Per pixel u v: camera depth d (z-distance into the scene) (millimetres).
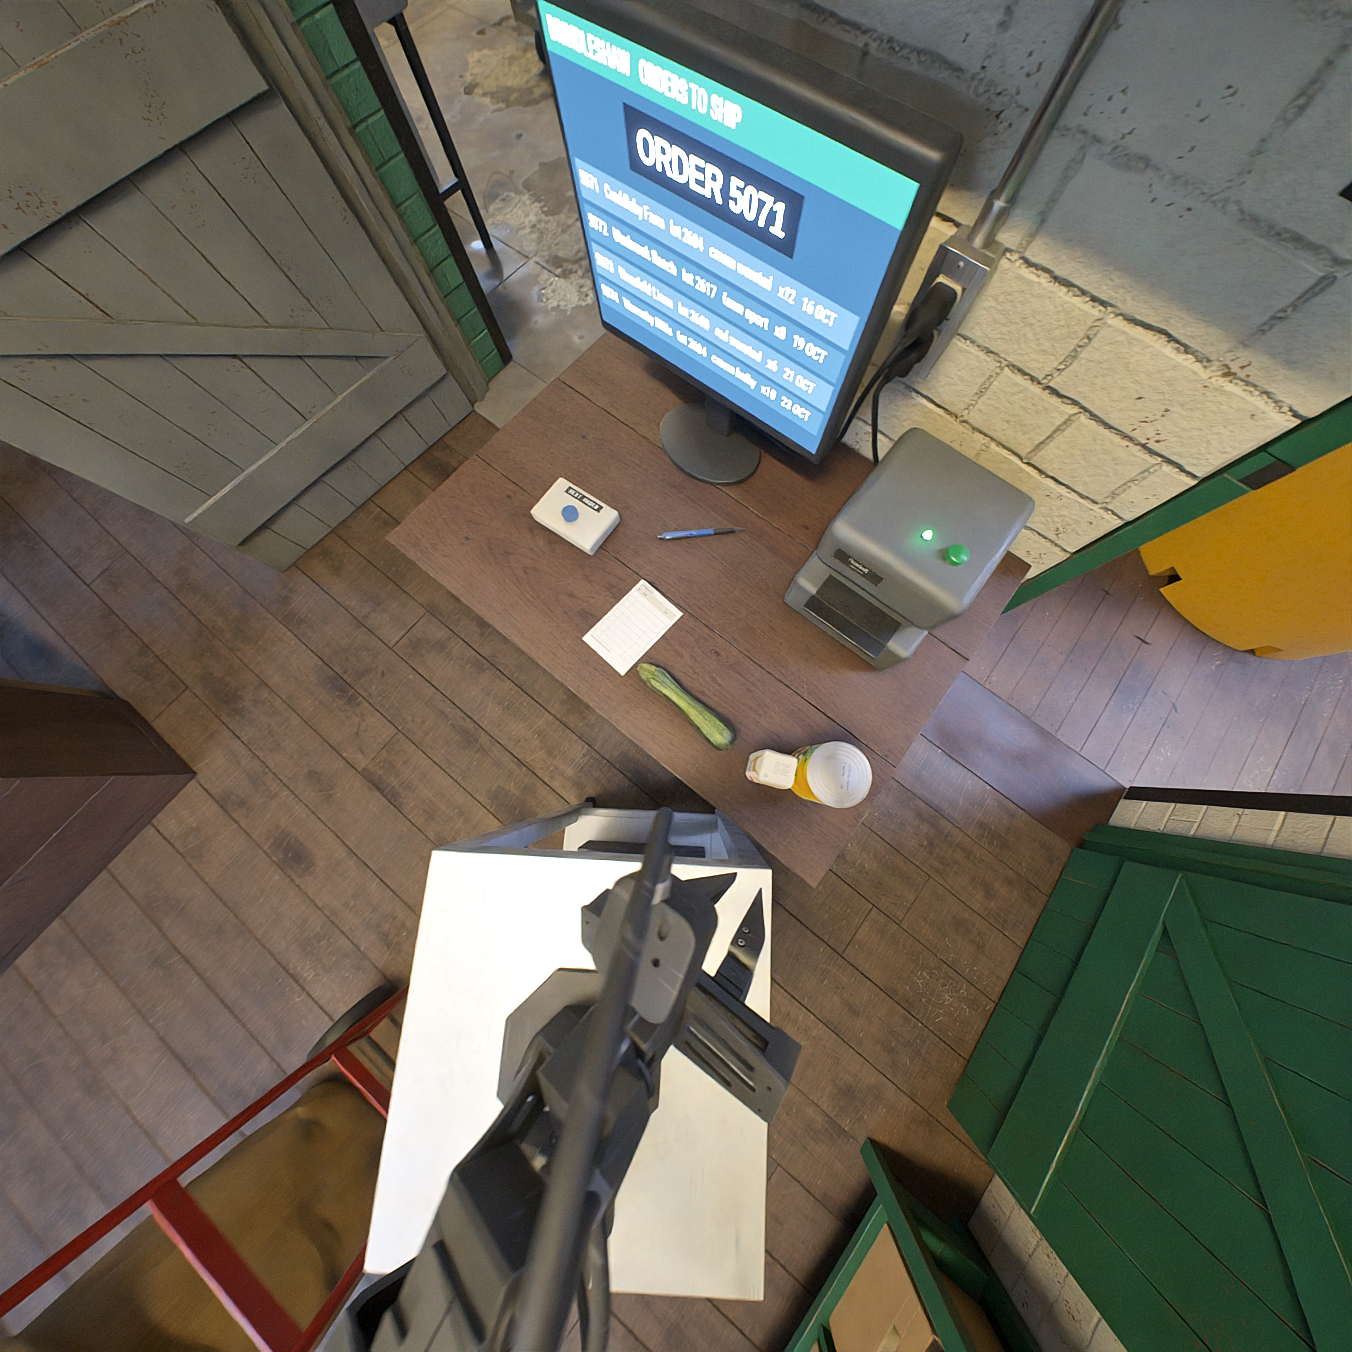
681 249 390
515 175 1847
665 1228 436
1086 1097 848
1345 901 721
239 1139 1095
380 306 1152
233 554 1453
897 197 267
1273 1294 546
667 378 655
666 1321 1014
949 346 446
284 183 884
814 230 311
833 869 1232
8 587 1432
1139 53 249
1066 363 394
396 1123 456
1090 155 292
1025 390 433
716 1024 193
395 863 1239
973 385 461
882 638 482
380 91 934
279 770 1297
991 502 432
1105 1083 843
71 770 1033
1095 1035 895
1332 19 206
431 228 1174
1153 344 347
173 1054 1136
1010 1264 936
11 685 1151
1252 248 279
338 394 1215
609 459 624
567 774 1292
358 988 1170
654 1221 437
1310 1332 507
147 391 934
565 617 571
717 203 338
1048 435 452
